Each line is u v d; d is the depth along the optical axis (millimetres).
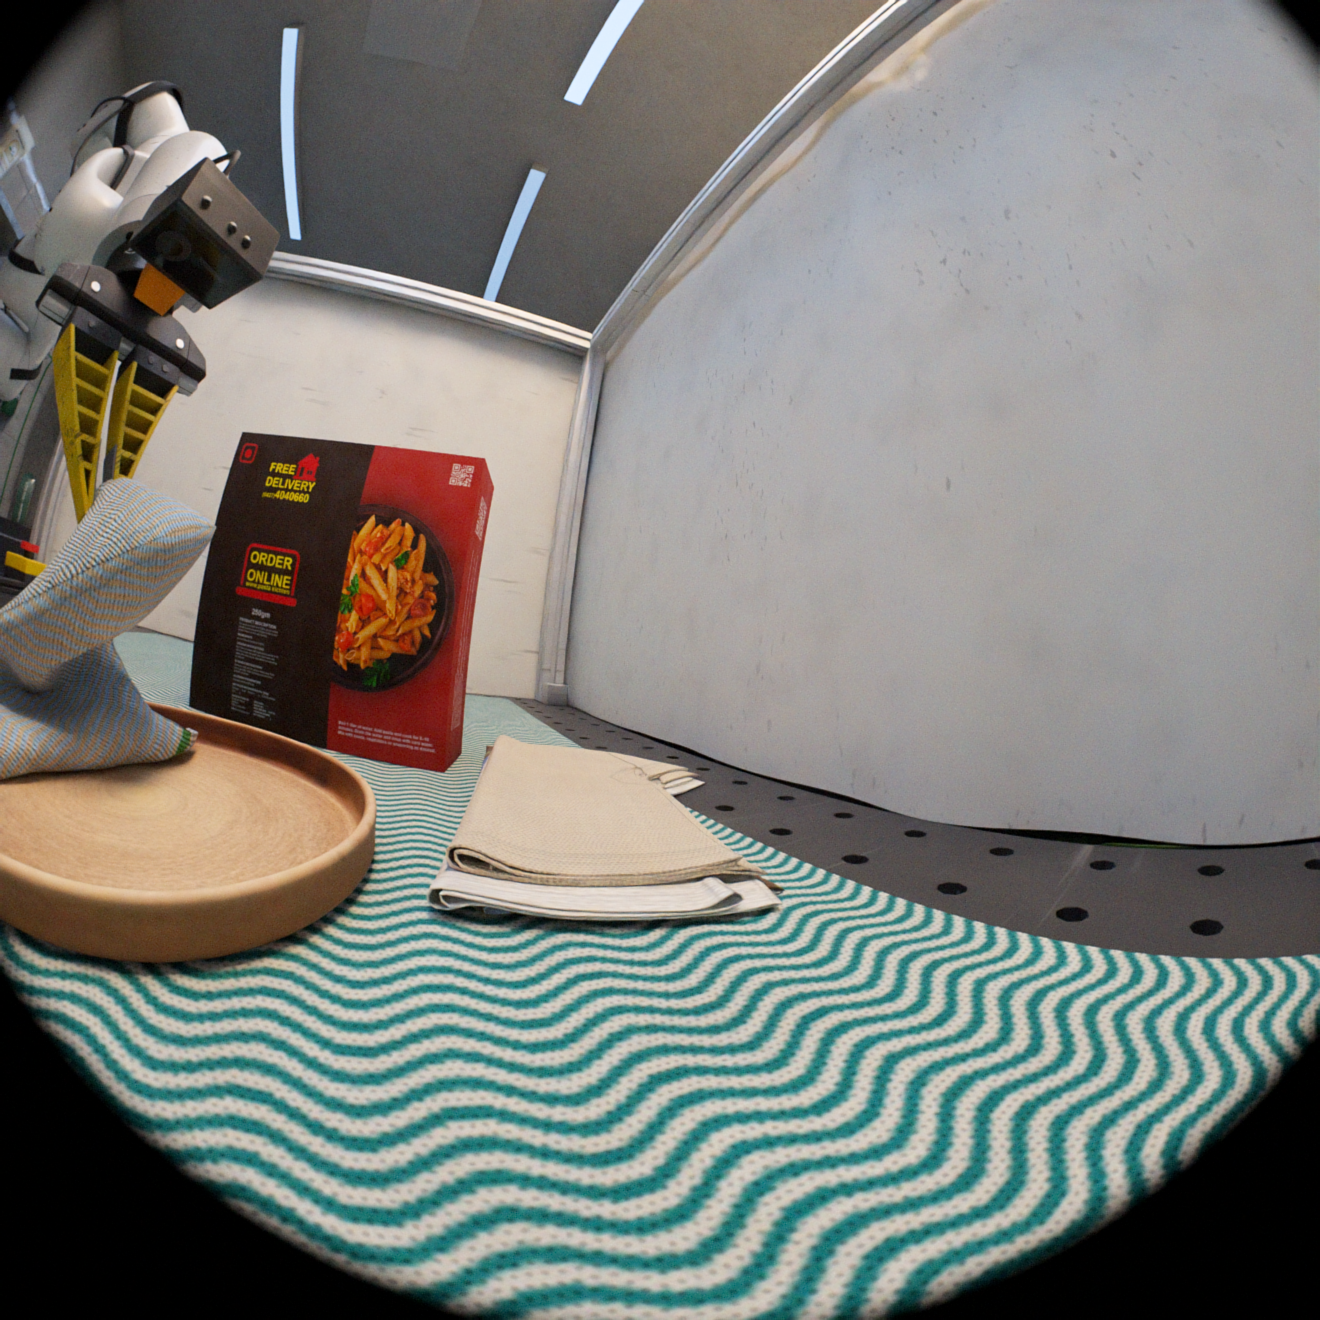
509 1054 53
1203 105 78
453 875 113
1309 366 71
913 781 234
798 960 98
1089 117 156
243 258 128
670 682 521
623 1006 76
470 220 1736
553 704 748
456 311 828
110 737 77
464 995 69
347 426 715
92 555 72
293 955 58
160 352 132
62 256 77
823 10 800
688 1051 61
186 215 90
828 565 351
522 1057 53
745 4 820
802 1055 58
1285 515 89
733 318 542
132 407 112
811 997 80
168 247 96
